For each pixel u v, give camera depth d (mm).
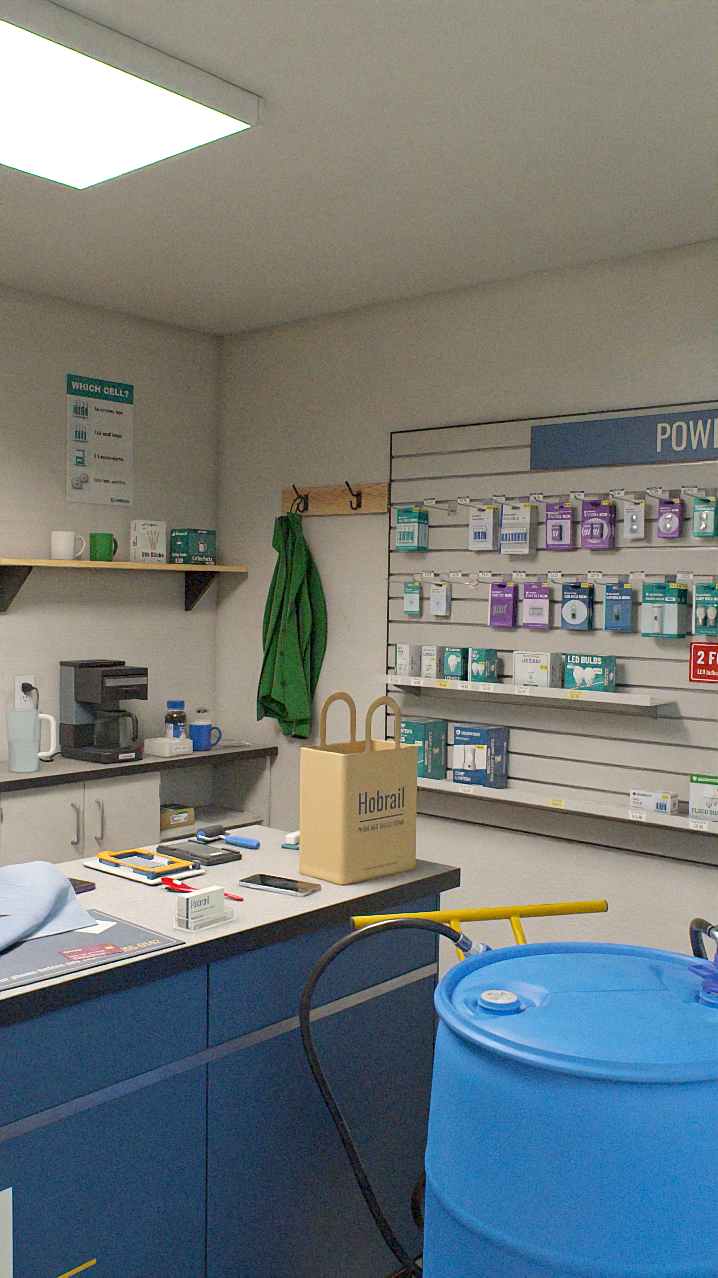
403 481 3807
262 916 1968
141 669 3830
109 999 1737
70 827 3593
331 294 3741
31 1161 1645
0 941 1729
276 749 4231
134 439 4113
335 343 4001
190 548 4128
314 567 4052
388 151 2506
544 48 2013
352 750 2359
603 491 3309
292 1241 2070
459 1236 1531
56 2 1878
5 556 3745
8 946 1752
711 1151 1415
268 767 4261
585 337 3354
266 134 2422
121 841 3745
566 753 3414
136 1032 1779
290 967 2033
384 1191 2266
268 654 4022
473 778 3478
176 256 3335
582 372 3364
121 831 3743
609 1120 1411
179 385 4255
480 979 1711
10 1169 1619
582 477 3353
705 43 1981
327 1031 2116
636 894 3296
